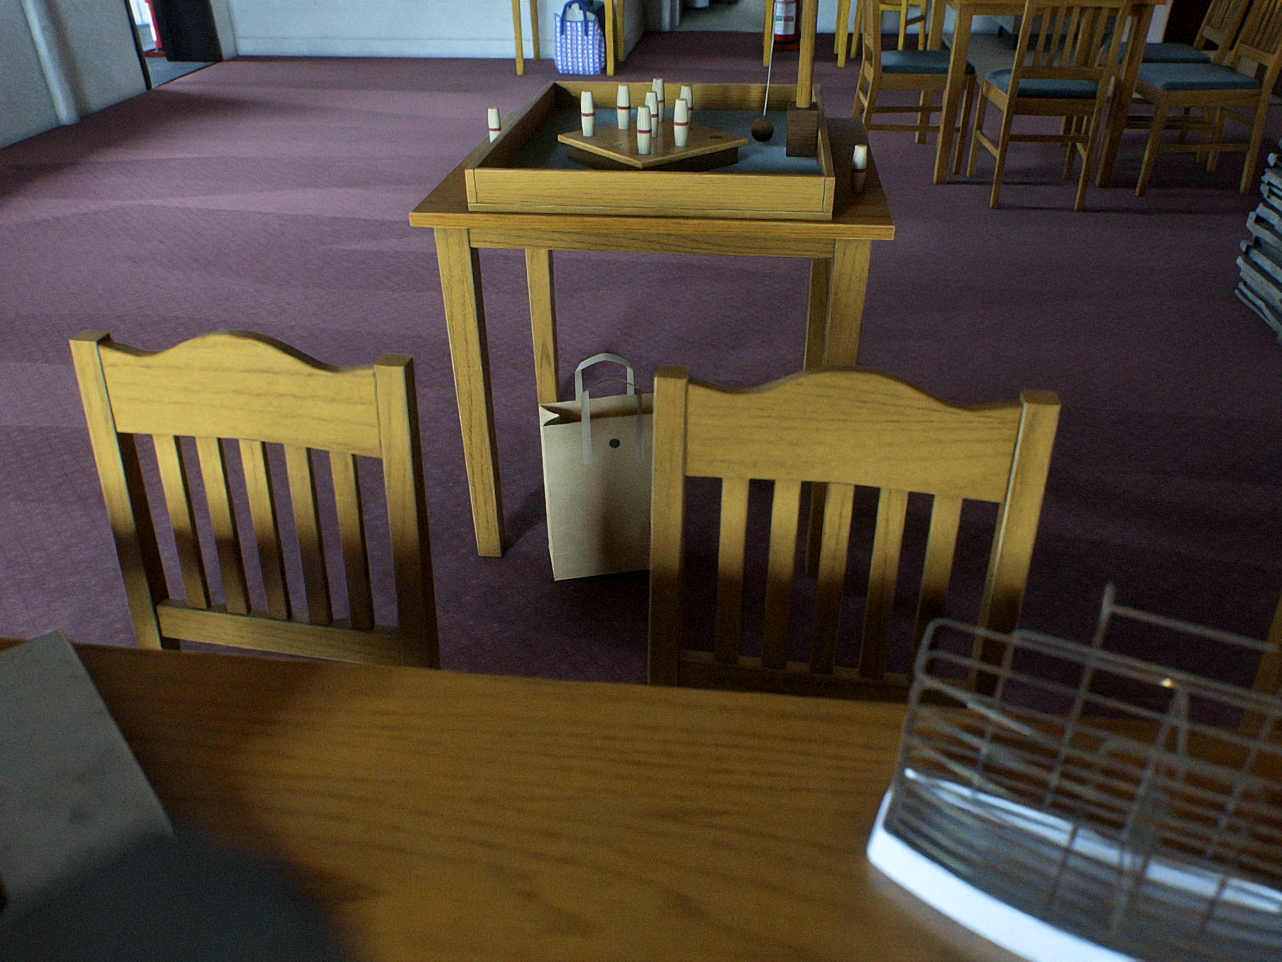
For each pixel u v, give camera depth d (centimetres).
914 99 570.9
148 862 13.4
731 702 70.5
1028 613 190.5
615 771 65.3
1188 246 360.9
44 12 514.1
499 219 164.3
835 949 54.7
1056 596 194.8
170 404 100.6
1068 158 426.9
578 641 185.0
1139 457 238.3
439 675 73.0
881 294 325.5
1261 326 301.2
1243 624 187.3
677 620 101.4
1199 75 393.8
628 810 62.7
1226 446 242.1
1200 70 399.4
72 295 331.7
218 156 479.5
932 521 93.3
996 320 307.1
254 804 63.3
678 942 55.1
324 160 471.6
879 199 169.1
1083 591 196.0
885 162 459.3
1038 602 193.3
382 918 56.5
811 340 241.0
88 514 222.1
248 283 339.1
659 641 102.8
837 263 164.9
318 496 227.4
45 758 64.7
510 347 294.0
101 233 385.0
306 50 707.0
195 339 97.0
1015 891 57.3
